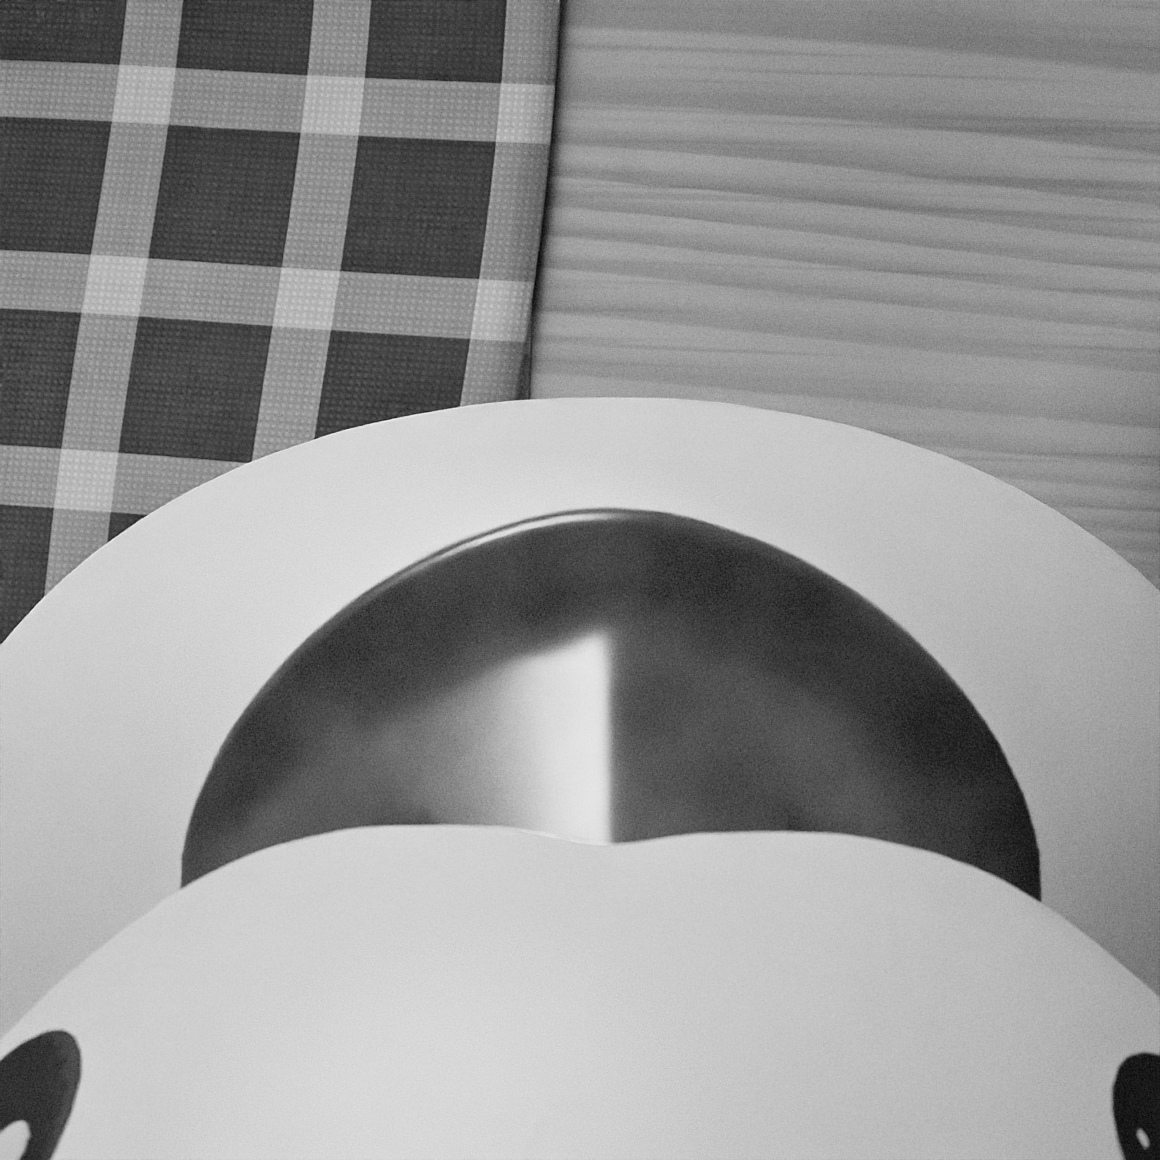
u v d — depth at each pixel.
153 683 0.098
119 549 0.106
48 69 0.431
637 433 0.103
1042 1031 0.063
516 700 0.070
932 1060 0.060
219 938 0.066
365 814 0.070
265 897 0.067
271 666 0.097
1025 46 0.416
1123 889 0.097
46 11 0.432
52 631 0.104
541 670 0.070
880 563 0.098
